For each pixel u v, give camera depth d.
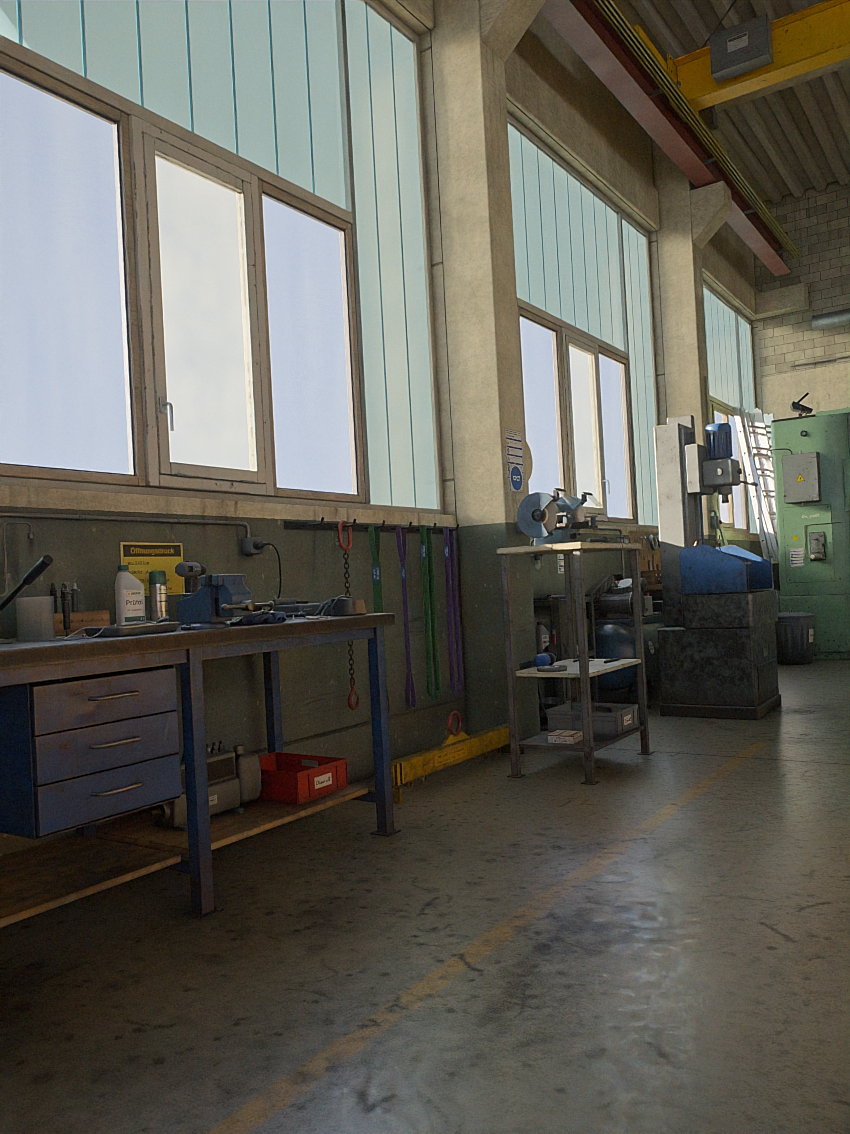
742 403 11.436
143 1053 1.900
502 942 2.384
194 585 3.385
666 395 8.703
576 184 7.390
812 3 7.810
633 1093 1.661
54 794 2.298
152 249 3.612
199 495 3.791
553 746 4.291
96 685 2.417
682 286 8.591
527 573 5.346
